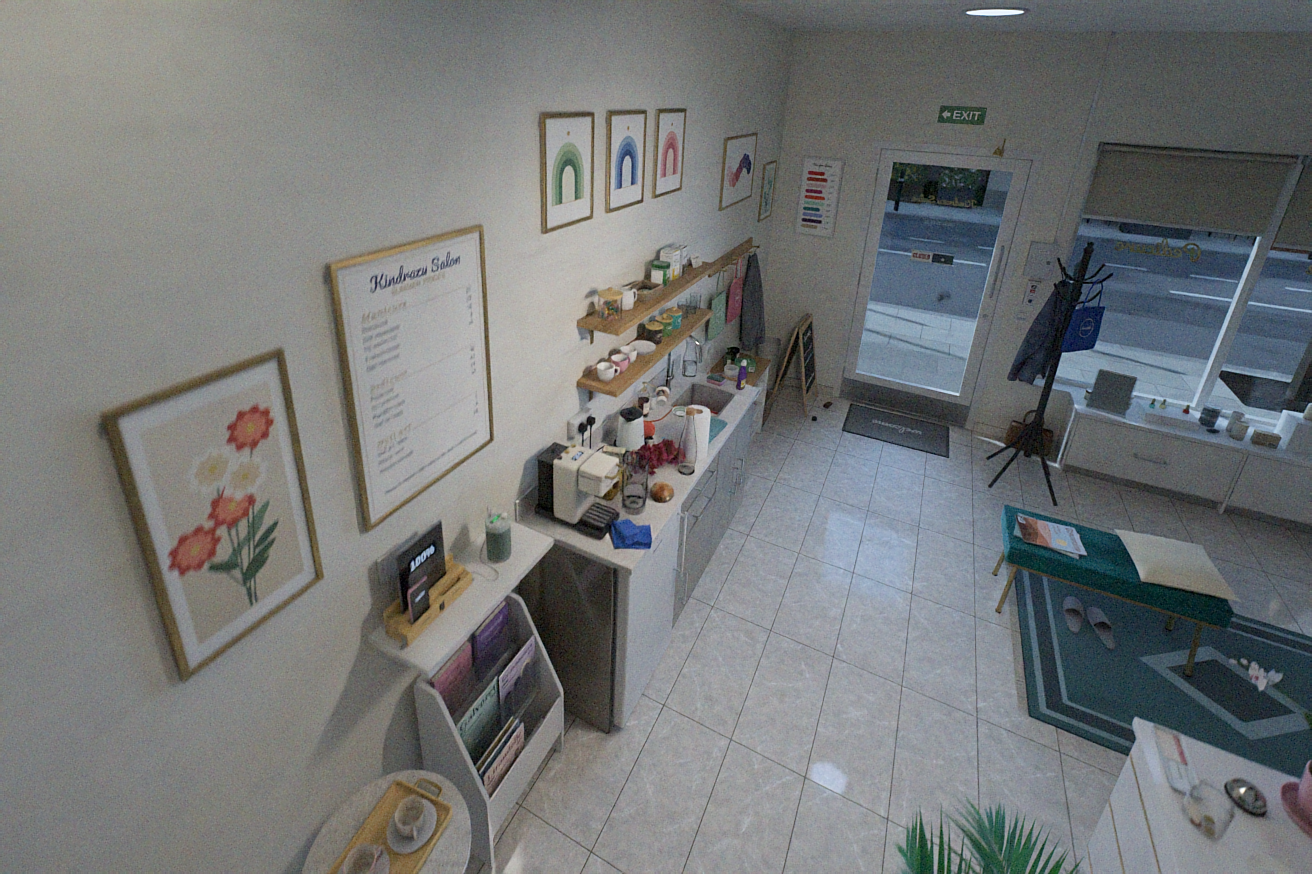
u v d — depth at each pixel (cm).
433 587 187.2
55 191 96.2
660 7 264.7
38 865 111.7
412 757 206.6
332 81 134.6
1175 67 373.4
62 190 96.9
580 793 228.0
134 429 111.3
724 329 446.2
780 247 518.9
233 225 121.4
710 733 251.2
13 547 99.8
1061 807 230.3
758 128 428.2
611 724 253.0
